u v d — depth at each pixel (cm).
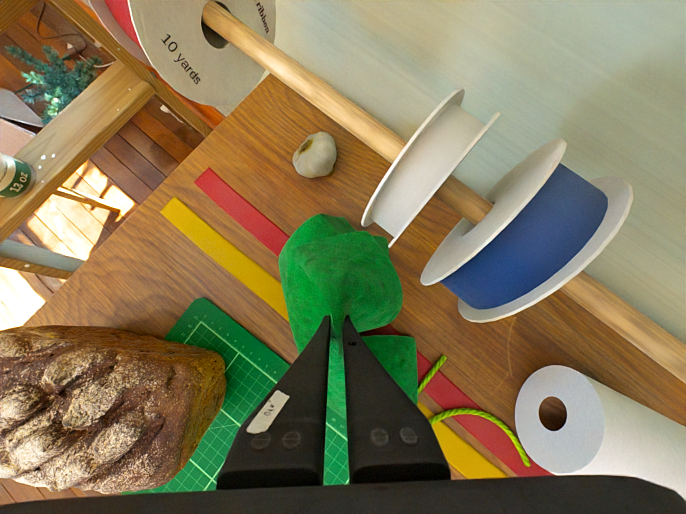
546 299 23.5
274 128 27.3
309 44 26.2
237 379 23.1
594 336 22.9
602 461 14.8
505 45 14.5
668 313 22.3
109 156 107.8
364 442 5.8
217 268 25.1
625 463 14.7
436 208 25.2
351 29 21.0
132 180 105.7
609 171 16.2
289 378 8.0
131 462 14.2
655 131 13.1
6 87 115.1
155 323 24.4
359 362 9.0
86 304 25.0
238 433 6.0
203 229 25.7
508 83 16.1
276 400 7.0
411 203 9.9
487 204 10.8
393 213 10.6
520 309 8.7
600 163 16.2
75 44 117.5
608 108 13.6
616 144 14.7
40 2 122.1
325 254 16.7
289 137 27.0
